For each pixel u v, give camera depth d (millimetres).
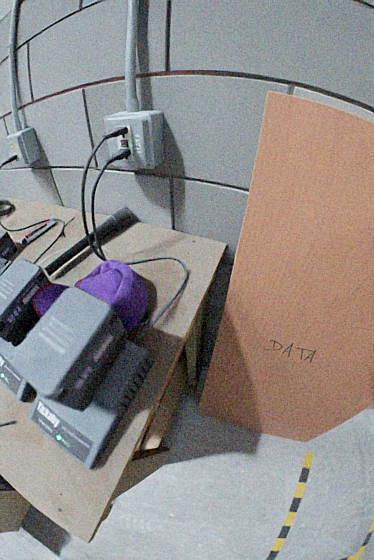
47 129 405
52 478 185
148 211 513
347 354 470
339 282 376
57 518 142
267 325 501
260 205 349
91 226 531
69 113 362
